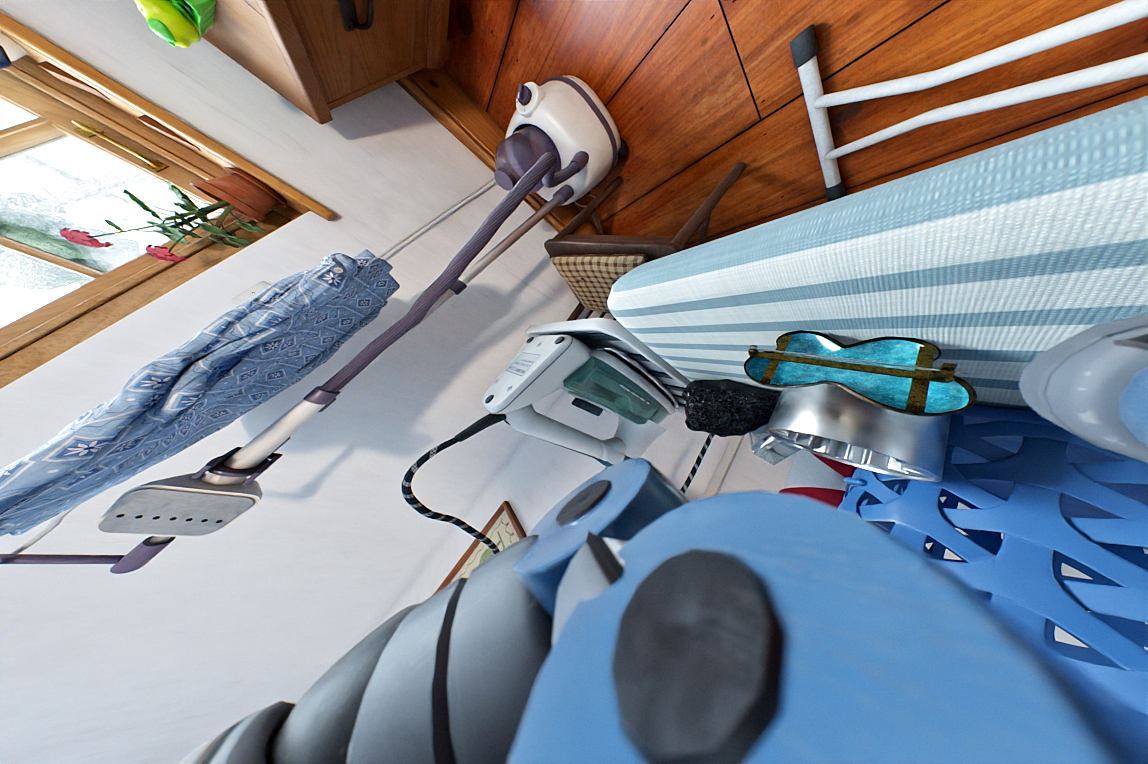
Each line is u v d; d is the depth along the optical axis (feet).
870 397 0.243
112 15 1.511
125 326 1.629
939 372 0.208
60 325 1.659
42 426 1.508
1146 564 0.408
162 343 1.711
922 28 1.244
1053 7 1.082
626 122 2.164
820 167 1.896
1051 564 0.206
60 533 1.570
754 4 1.379
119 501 1.000
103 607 1.678
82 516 1.606
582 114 1.928
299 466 2.136
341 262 1.034
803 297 0.261
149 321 1.675
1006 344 0.215
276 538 2.099
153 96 1.609
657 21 1.578
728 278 0.285
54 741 1.624
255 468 1.256
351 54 1.677
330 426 2.221
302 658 2.260
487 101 2.507
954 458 0.412
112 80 1.481
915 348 0.250
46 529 1.155
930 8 1.192
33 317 1.636
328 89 1.752
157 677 1.827
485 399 0.792
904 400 0.233
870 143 1.487
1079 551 0.203
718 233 2.782
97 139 1.700
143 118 1.590
